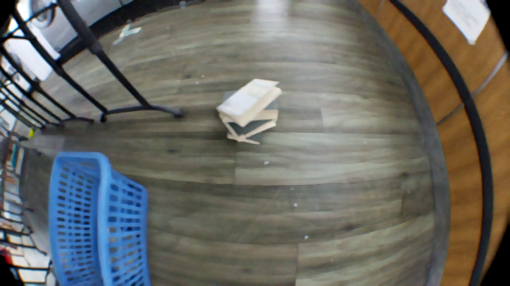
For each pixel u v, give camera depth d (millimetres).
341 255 390
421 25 360
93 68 879
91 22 871
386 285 304
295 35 768
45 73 1170
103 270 191
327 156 517
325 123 563
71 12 135
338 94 608
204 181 513
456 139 295
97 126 639
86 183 442
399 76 646
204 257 420
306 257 403
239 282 384
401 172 465
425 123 493
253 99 429
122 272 259
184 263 411
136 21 1087
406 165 472
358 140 530
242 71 677
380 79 636
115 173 346
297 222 448
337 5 956
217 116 600
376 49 729
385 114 562
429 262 278
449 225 255
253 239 437
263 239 436
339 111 578
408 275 291
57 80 1026
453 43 212
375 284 319
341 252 394
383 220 412
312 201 468
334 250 400
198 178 517
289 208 466
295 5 928
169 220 467
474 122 185
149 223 463
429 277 233
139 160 553
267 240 434
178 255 422
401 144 507
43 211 444
